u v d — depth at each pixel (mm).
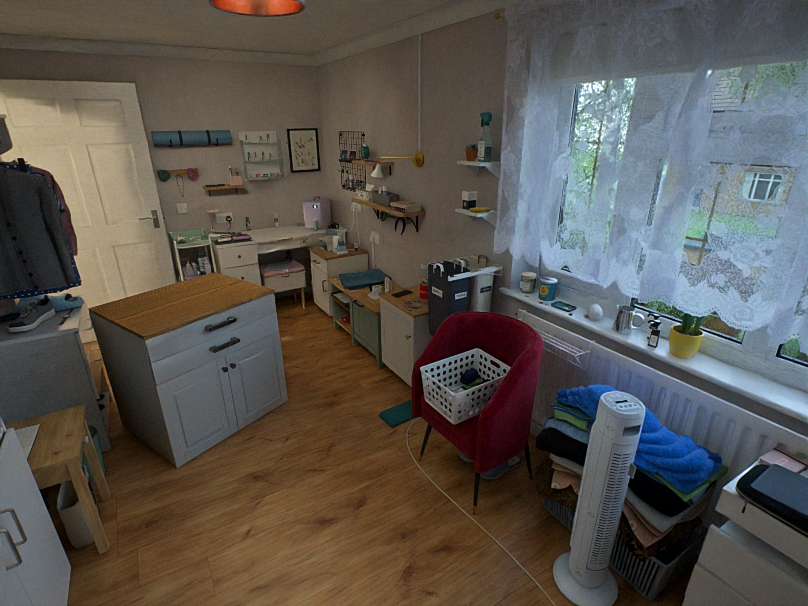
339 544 1906
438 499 2129
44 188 2013
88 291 3614
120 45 3318
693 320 1711
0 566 1193
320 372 3239
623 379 1884
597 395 1715
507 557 1840
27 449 1713
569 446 1723
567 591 1680
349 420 2707
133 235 3642
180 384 2250
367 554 1860
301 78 4080
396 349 2953
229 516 2050
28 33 2969
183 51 3538
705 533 1667
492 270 2472
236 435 2587
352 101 3668
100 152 3358
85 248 3508
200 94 3712
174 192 3844
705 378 1635
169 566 1820
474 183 2573
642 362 1884
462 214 2725
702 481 1483
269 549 1887
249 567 1811
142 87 3496
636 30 1553
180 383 2249
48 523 1622
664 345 1846
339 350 3553
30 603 1321
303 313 4264
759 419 1471
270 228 4311
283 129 4141
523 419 1936
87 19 2607
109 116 3315
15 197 1960
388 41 3022
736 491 1287
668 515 1482
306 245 4117
